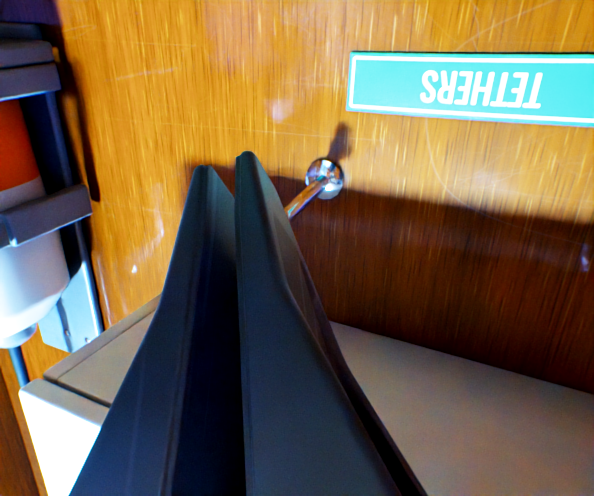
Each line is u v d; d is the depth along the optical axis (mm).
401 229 287
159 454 71
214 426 81
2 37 362
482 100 241
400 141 267
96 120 364
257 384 69
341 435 62
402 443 246
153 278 406
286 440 64
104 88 348
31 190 368
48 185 406
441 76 244
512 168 247
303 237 320
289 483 62
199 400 78
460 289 285
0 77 318
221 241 93
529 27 223
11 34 357
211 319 85
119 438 74
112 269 426
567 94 225
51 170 397
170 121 333
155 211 374
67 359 307
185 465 72
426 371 291
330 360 101
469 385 281
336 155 287
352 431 62
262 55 284
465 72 239
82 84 356
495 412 263
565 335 269
